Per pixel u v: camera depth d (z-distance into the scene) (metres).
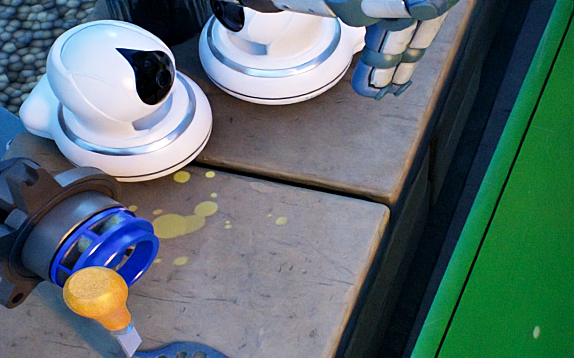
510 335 0.799
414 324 1.325
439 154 1.259
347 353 1.060
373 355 1.261
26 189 0.645
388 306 1.254
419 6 0.385
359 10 0.398
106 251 0.670
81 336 0.746
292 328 0.742
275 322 0.744
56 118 0.783
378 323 1.212
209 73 0.815
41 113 0.790
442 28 0.864
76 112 0.730
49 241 0.673
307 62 0.792
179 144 0.769
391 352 1.310
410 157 0.810
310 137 0.818
